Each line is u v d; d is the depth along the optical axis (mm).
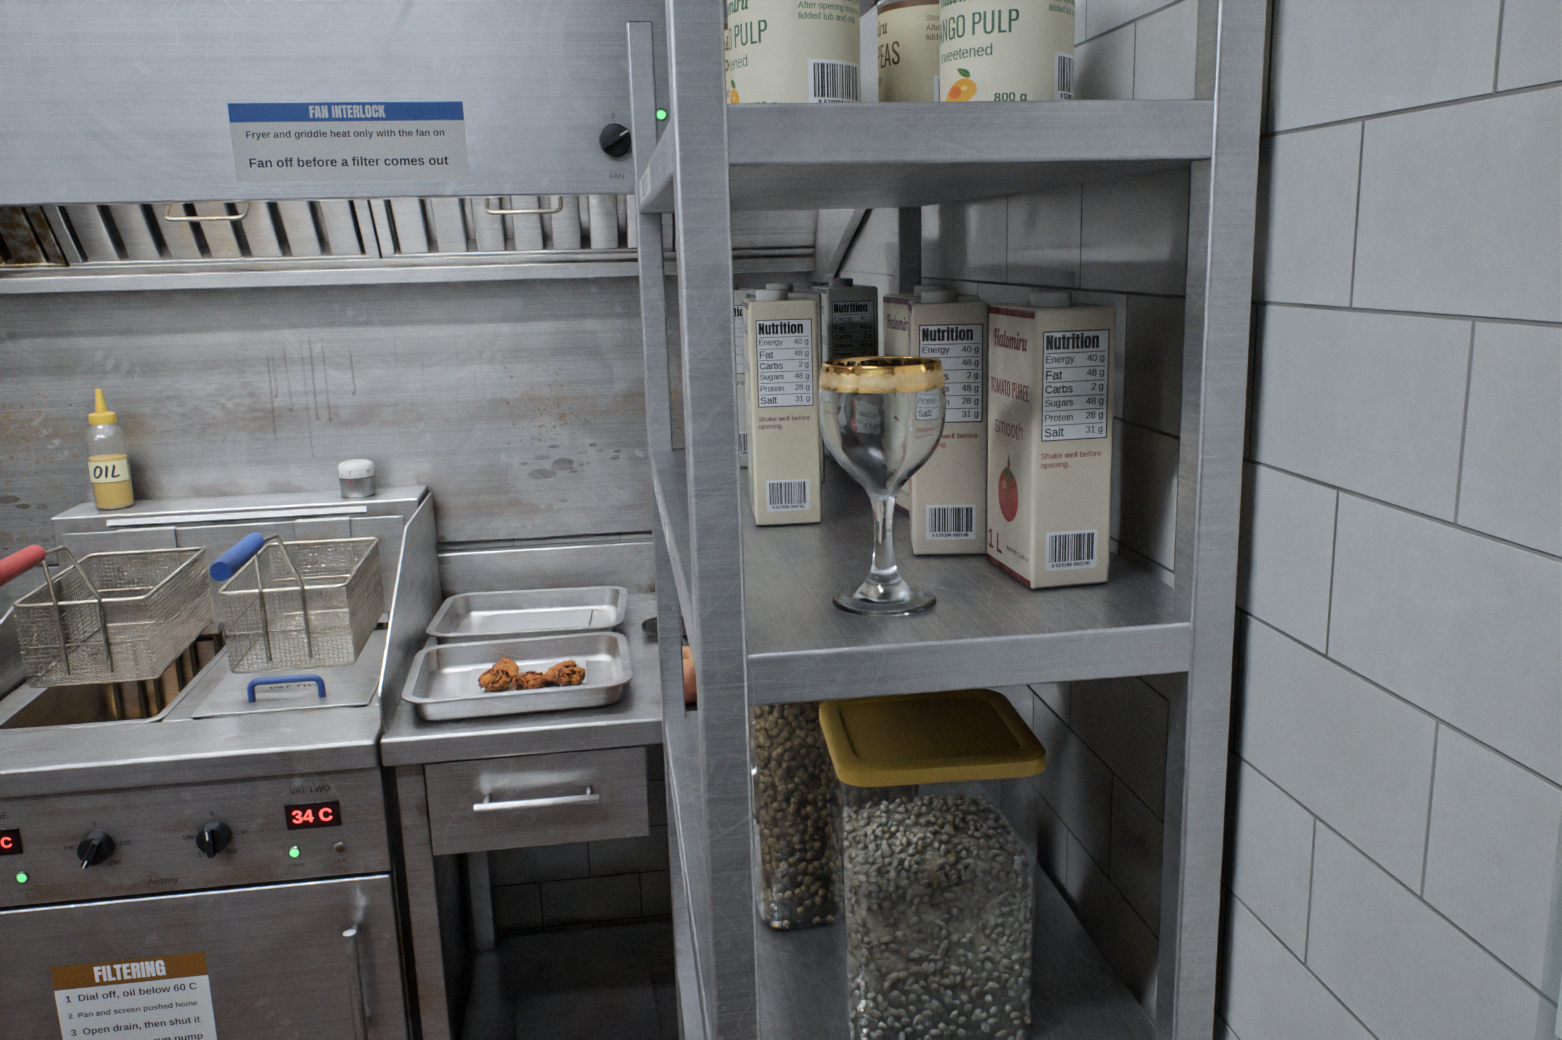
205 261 2088
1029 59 889
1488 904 599
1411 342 632
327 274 2123
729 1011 804
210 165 1646
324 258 2116
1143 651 798
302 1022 1781
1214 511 783
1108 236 1002
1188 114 729
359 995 1734
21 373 2162
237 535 2127
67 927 1701
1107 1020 967
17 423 2178
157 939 1723
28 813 1660
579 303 2282
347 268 2133
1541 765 559
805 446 1095
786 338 1073
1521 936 578
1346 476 695
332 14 1630
